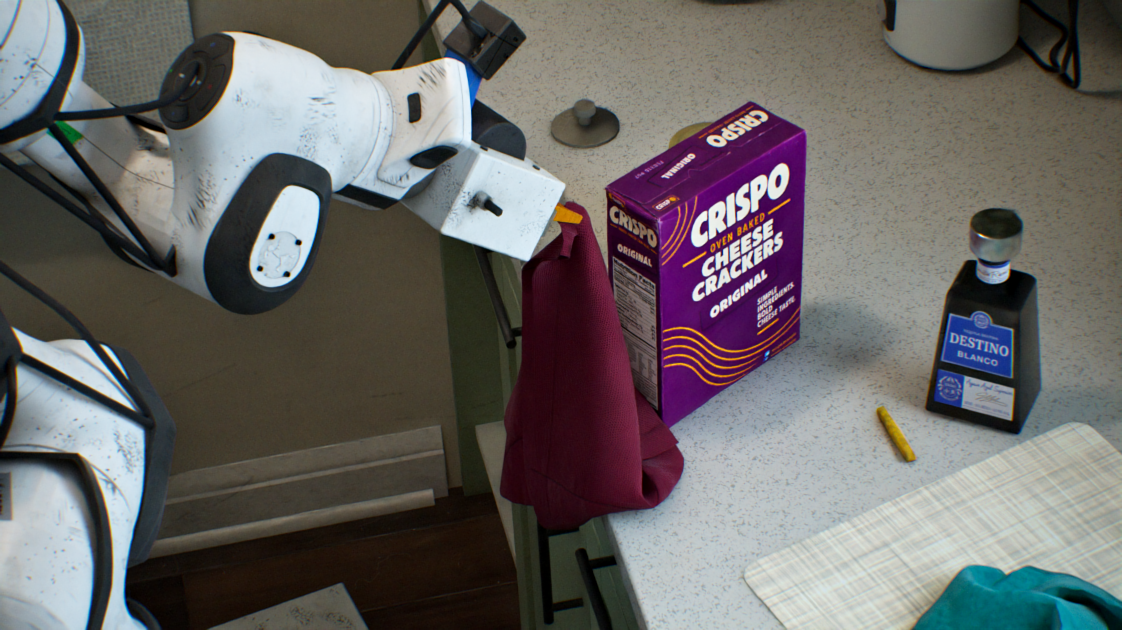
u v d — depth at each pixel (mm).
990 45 2412
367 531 3312
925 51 2417
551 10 2550
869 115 2386
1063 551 1933
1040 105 2385
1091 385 2080
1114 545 1936
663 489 1985
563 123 2385
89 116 1595
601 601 2071
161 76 2805
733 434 2056
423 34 1799
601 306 1963
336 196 1780
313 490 3299
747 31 2504
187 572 3269
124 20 2751
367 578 3246
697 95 2424
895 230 2250
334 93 1728
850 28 2500
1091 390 2075
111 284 3051
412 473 3319
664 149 2359
